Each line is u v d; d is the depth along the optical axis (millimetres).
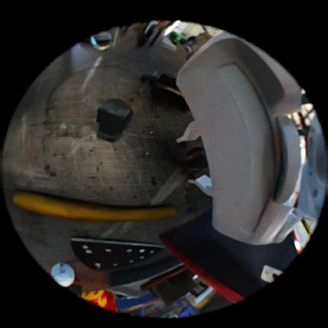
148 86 82
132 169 88
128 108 51
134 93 75
